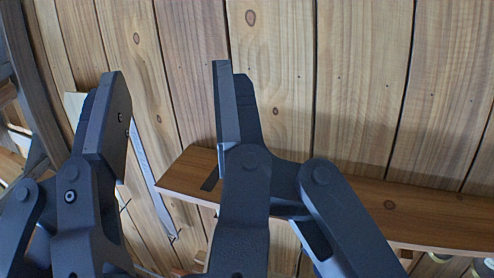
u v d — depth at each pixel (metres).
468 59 0.350
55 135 0.927
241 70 0.547
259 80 0.545
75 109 0.761
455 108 0.408
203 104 0.632
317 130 0.558
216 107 0.086
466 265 0.586
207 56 0.557
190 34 0.541
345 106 0.505
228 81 0.092
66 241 0.056
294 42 0.474
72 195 0.067
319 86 0.504
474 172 0.449
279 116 0.575
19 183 0.068
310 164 0.075
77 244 0.056
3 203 0.738
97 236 0.063
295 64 0.497
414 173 0.517
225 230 0.061
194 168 0.643
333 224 0.067
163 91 0.656
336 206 0.069
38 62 0.806
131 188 0.981
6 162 1.004
